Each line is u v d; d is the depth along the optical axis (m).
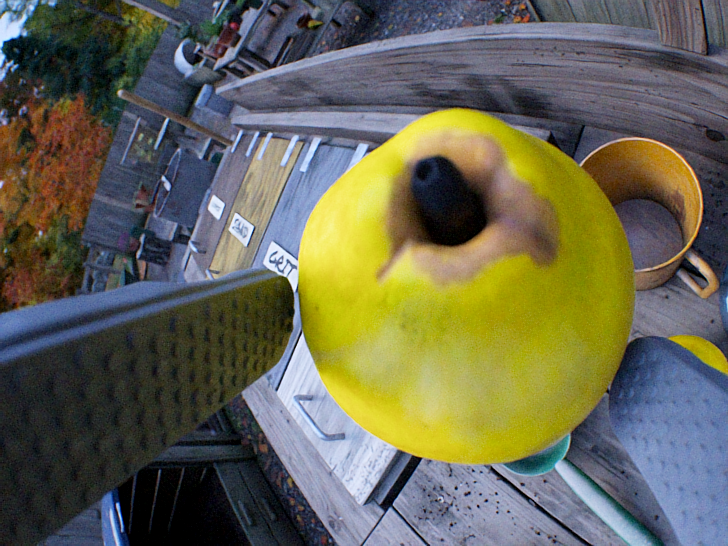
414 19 1.965
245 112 3.843
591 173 0.240
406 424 0.064
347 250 0.058
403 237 0.051
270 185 0.776
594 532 0.231
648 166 0.219
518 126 0.328
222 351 0.062
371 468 0.408
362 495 0.407
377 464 0.404
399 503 0.386
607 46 0.192
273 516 1.699
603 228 0.055
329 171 0.614
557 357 0.050
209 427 2.348
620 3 0.675
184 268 1.763
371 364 0.060
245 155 0.952
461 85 0.380
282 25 3.957
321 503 0.476
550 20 0.948
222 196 1.009
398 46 0.356
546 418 0.056
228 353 0.063
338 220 0.060
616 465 0.239
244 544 1.544
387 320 0.055
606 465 0.245
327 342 0.070
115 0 16.323
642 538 0.182
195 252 1.083
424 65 0.372
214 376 0.059
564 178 0.052
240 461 2.035
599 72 0.226
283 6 3.985
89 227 6.763
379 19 2.257
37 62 9.885
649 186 0.242
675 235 0.239
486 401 0.054
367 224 0.052
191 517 1.874
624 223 0.277
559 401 0.054
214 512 1.776
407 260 0.050
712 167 0.217
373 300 0.056
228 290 0.062
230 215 0.917
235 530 1.623
